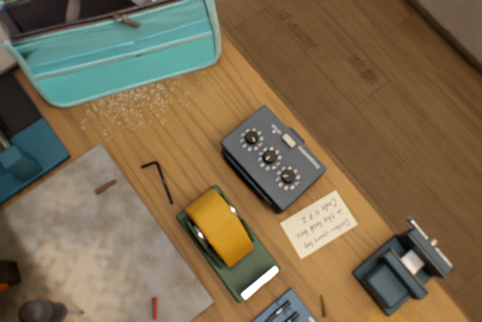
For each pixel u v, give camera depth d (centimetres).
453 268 61.6
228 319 61.6
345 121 163.3
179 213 64.5
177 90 71.8
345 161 158.6
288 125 70.6
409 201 155.0
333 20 176.2
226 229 55.2
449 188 156.9
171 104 71.0
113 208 64.5
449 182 157.5
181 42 64.8
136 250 62.9
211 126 70.1
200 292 61.4
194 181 67.4
